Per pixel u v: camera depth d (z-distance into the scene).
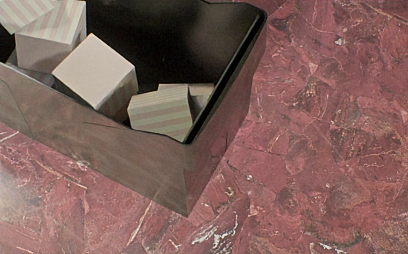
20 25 1.129
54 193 1.209
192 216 1.195
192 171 1.076
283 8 1.297
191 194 1.139
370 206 1.195
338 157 1.219
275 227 1.188
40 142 1.233
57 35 1.135
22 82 1.042
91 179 1.215
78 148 1.164
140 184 1.164
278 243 1.180
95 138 1.087
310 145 1.225
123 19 1.186
